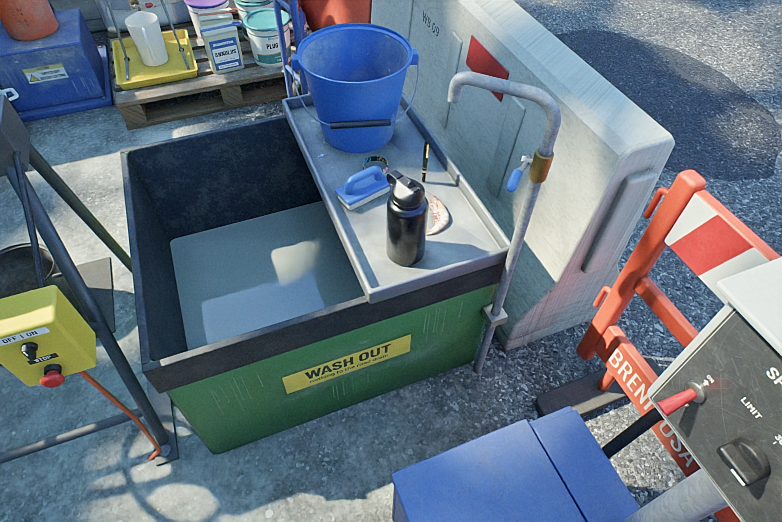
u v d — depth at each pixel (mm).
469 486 957
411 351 1410
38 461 1416
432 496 945
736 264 975
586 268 1384
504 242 1204
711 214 996
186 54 2502
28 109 2375
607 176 1145
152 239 1445
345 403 1498
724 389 467
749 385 440
